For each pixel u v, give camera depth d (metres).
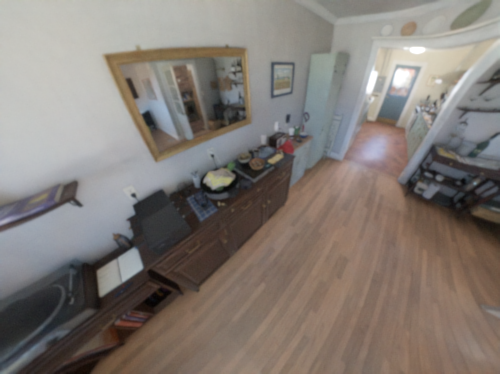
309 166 2.723
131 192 0.936
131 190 0.931
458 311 0.939
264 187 1.320
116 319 0.728
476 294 1.009
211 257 1.164
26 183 0.521
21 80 0.426
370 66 1.868
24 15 0.395
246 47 1.099
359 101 2.223
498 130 1.259
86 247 0.824
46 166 0.556
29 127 0.475
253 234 1.623
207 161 1.331
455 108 1.409
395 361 0.786
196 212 0.999
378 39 1.623
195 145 1.130
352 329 0.987
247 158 1.374
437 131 1.642
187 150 1.136
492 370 0.767
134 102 0.736
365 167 2.771
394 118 4.576
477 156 1.435
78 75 0.526
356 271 1.357
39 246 0.624
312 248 1.604
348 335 0.959
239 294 1.290
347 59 2.034
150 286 0.860
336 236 1.693
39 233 0.608
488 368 0.770
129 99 0.711
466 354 0.796
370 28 1.624
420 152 1.919
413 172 2.122
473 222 1.546
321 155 2.917
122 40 0.584
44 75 0.454
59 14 0.427
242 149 1.615
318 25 1.622
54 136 0.544
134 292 0.767
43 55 0.436
